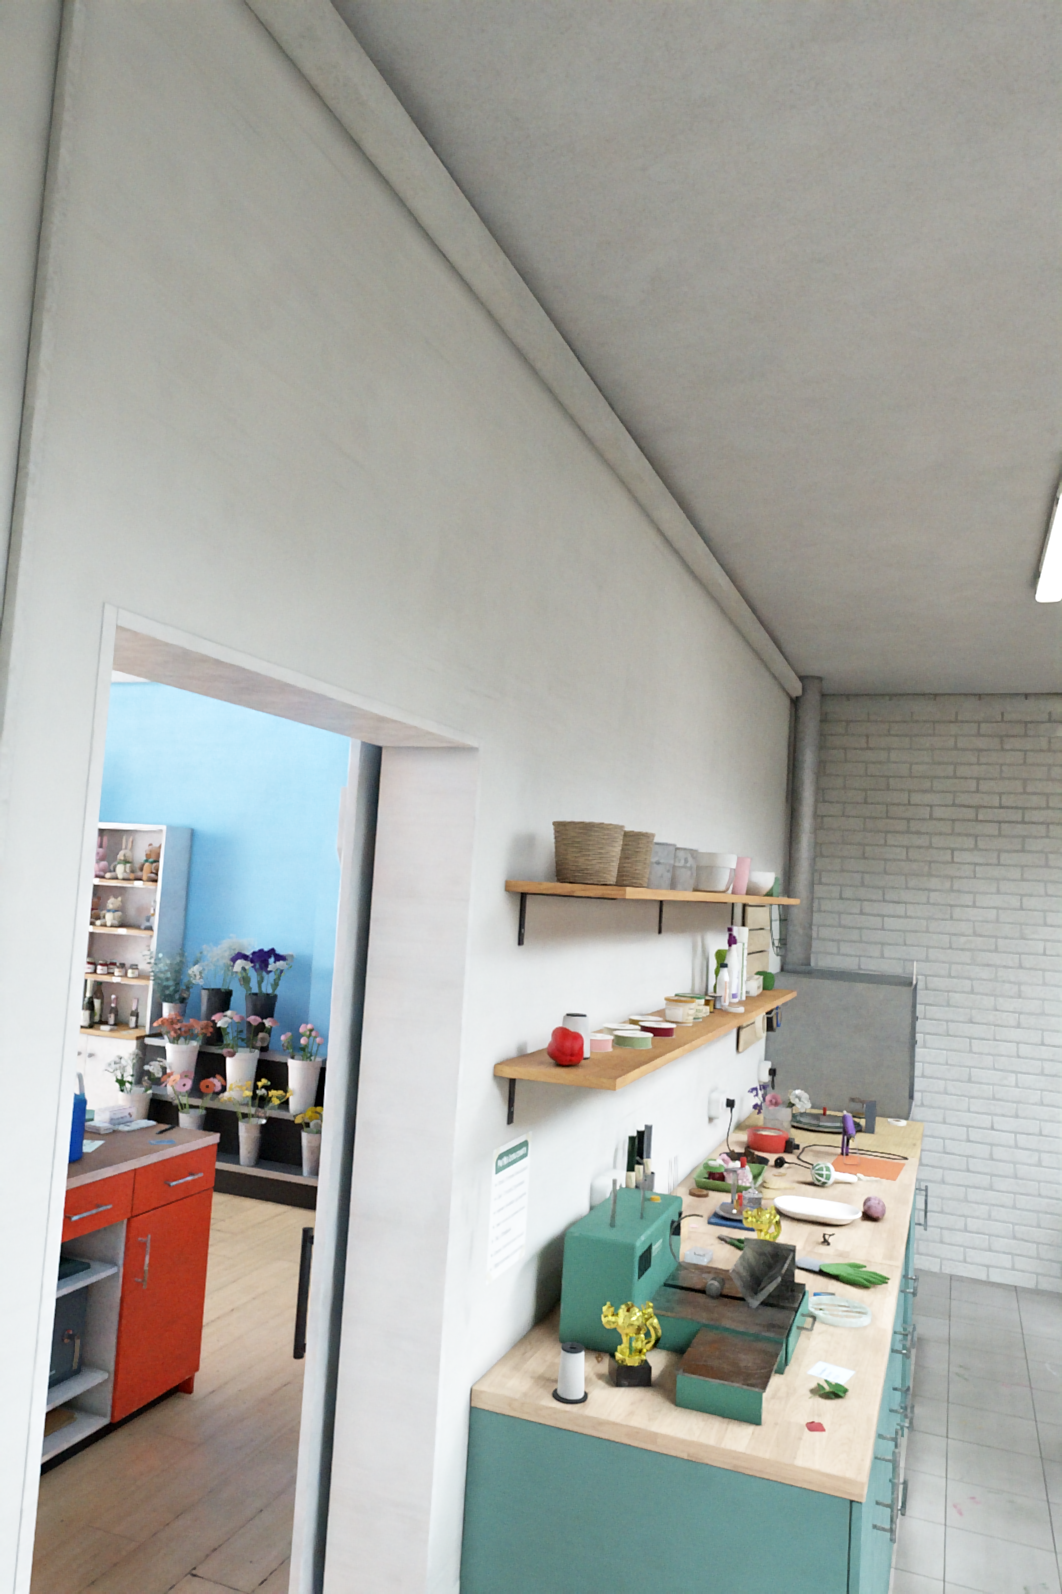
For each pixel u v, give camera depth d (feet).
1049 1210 18.220
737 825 14.730
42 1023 3.609
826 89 5.189
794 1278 8.438
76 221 3.652
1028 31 4.777
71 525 3.667
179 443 4.156
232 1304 15.585
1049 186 5.784
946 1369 14.828
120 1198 11.600
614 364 8.030
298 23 4.544
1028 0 4.615
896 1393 9.986
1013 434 8.803
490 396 6.820
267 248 4.638
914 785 19.598
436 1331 6.533
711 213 6.184
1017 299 6.866
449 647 6.375
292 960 23.150
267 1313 15.342
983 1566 10.416
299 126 4.832
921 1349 15.452
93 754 3.779
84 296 3.693
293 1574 6.641
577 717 8.518
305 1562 6.667
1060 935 18.550
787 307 7.118
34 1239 3.602
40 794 3.575
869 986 16.870
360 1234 6.767
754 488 10.296
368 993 6.903
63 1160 3.701
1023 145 5.487
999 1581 10.197
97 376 3.758
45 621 3.575
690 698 12.009
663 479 10.207
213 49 4.278
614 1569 6.526
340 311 5.184
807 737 18.613
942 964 19.158
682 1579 6.385
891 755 19.791
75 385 3.667
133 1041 23.507
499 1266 7.335
